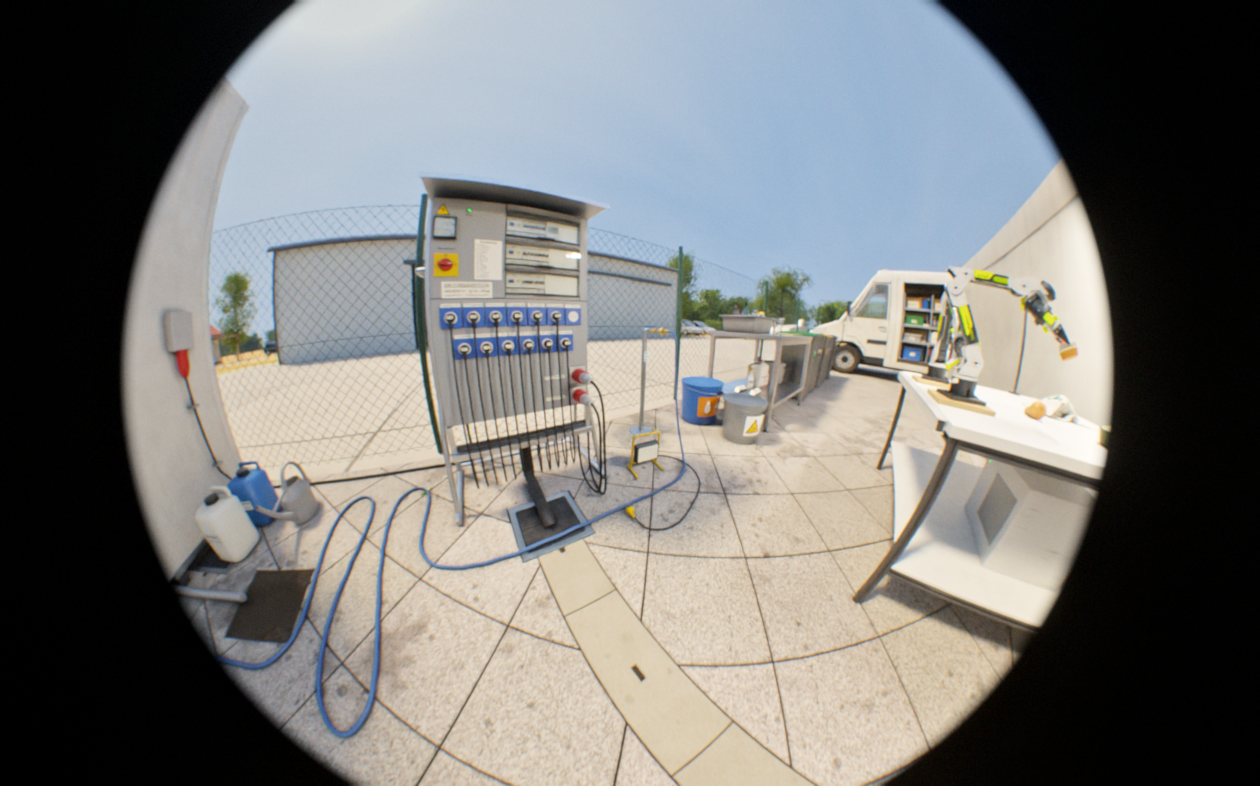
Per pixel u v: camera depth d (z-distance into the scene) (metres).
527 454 1.154
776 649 0.348
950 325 0.495
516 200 0.821
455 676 0.269
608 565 0.714
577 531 0.873
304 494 0.558
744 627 0.441
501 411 0.965
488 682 0.281
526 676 0.320
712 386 1.831
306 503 0.552
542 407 1.071
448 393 0.828
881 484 0.898
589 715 0.238
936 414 0.331
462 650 0.347
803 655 0.303
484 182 0.618
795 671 0.267
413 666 0.249
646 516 0.962
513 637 0.425
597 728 0.207
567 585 0.626
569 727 0.204
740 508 0.967
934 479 0.288
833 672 0.218
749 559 0.689
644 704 0.267
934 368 0.592
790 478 1.137
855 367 3.953
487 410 0.929
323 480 0.812
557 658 0.384
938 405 0.376
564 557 0.740
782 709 0.183
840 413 2.021
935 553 0.278
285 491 0.469
